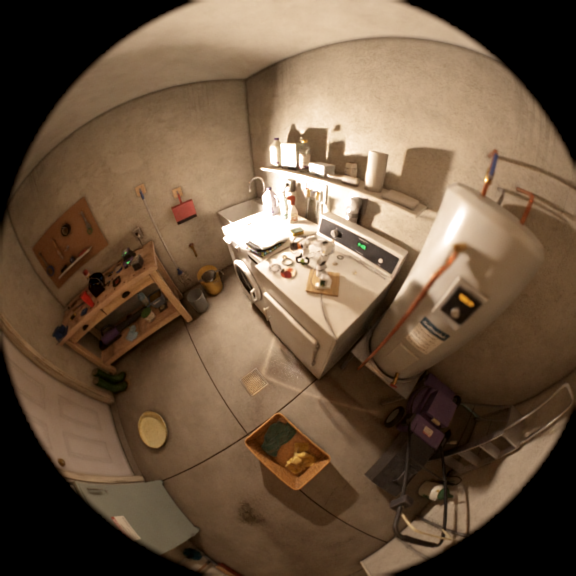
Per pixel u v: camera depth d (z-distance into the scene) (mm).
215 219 1961
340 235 1207
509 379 583
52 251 543
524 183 250
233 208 2016
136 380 1287
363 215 1189
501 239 265
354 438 1077
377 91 545
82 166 504
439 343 609
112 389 1042
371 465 885
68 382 506
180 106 865
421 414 961
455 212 401
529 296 415
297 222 1503
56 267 635
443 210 475
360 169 990
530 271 220
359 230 1109
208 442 1020
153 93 578
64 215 555
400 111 555
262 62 675
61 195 439
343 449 1019
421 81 335
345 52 419
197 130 1162
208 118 1140
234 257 1656
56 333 514
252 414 1239
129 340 1365
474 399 924
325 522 526
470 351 895
